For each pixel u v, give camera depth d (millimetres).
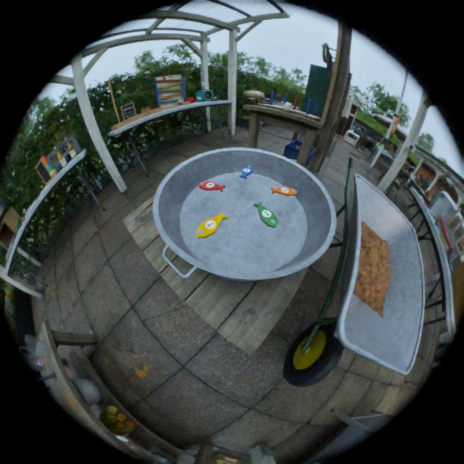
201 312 339
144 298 709
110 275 761
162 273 394
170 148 1907
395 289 294
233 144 1897
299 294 750
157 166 1554
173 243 262
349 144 3615
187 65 909
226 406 366
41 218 595
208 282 386
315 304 709
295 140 1343
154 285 761
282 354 558
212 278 393
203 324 659
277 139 2197
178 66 850
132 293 715
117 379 342
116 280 747
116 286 724
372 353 111
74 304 558
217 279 392
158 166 1551
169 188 396
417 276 201
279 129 2782
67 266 727
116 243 911
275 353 565
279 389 426
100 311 600
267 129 2648
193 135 2256
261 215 358
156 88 848
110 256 844
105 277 746
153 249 437
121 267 804
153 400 322
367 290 331
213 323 324
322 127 446
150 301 703
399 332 155
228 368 521
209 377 483
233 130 1990
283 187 429
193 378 471
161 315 666
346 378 367
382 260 353
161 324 636
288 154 1377
